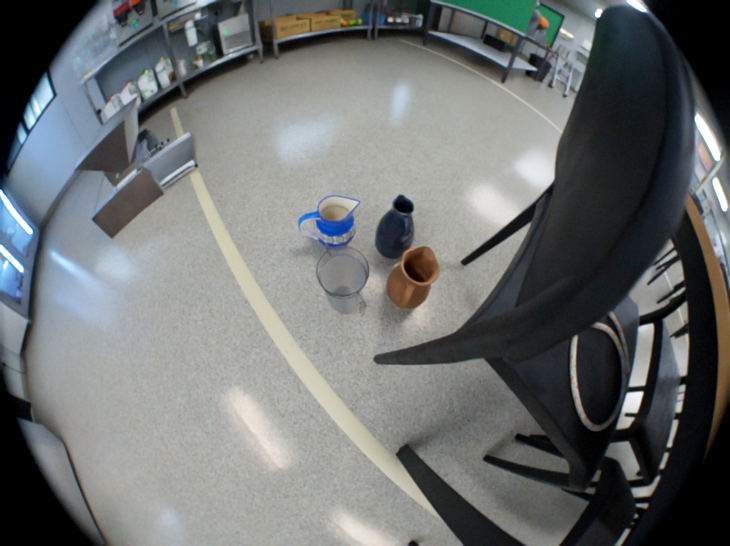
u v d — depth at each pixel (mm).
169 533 274
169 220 813
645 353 735
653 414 202
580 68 2994
